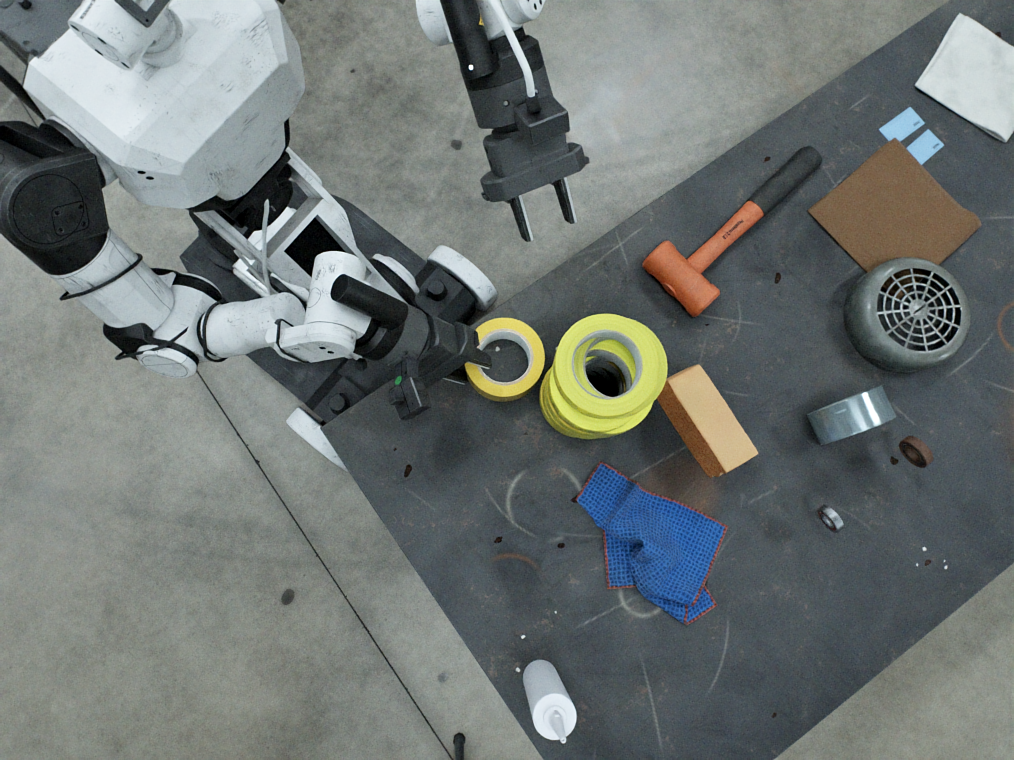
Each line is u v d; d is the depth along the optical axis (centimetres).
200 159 90.1
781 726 111.0
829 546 115.8
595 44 224.8
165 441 200.5
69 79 83.5
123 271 95.3
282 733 188.7
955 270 124.3
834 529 108.7
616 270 122.5
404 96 220.0
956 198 126.6
